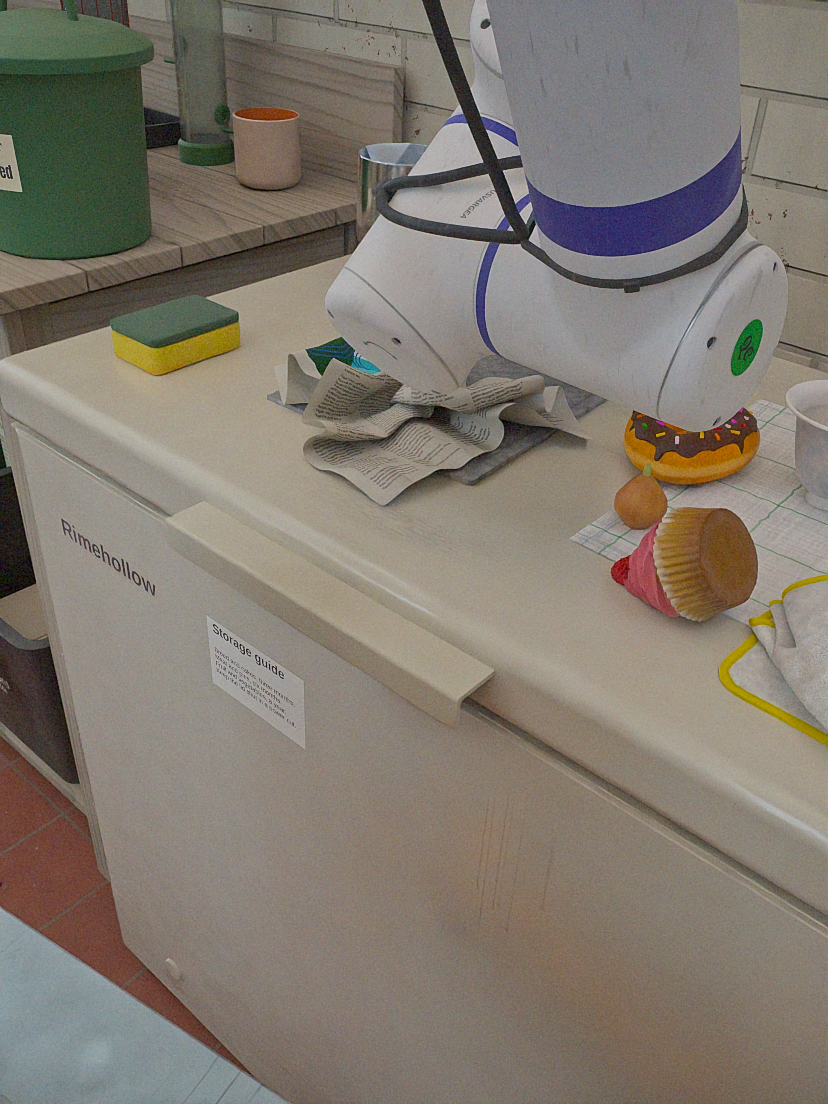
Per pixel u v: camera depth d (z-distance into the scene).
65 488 0.851
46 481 0.871
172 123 1.355
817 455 0.654
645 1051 0.623
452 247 0.558
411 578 0.604
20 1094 0.418
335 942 0.862
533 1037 0.706
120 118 0.925
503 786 0.609
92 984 0.460
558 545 0.641
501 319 0.549
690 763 0.495
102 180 0.936
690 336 0.474
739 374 0.513
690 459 0.681
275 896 0.907
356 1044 0.922
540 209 0.459
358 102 1.192
